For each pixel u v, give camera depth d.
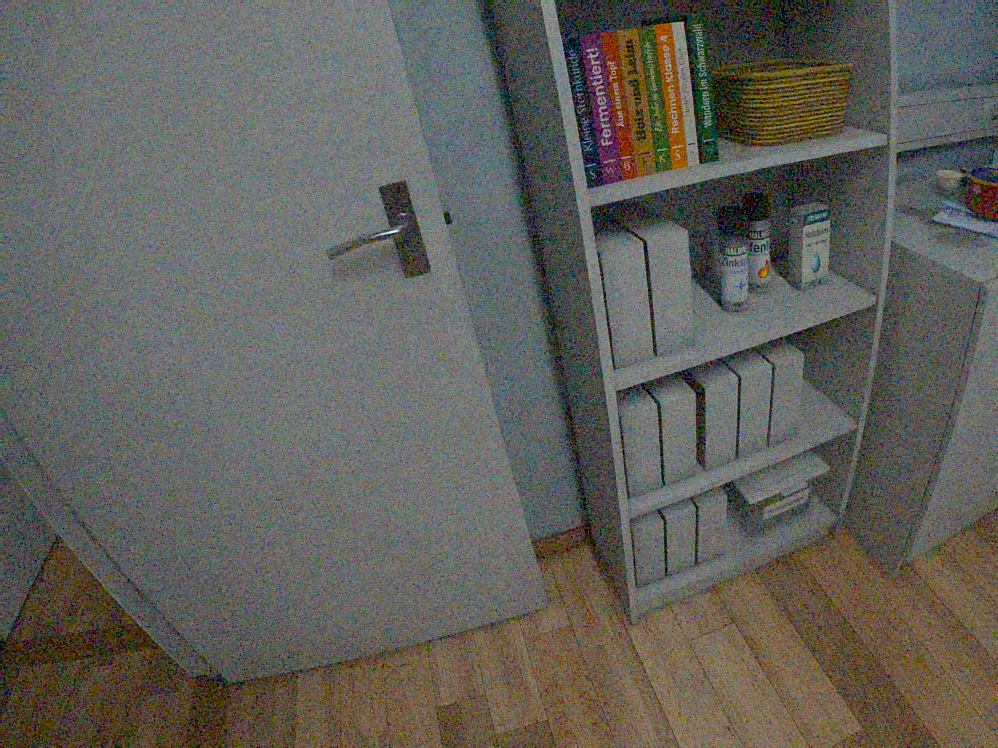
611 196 0.750
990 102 1.056
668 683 1.092
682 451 1.051
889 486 1.101
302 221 0.792
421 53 0.868
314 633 1.214
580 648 1.220
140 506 0.954
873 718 0.883
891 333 0.997
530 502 1.384
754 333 0.930
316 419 0.950
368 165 0.776
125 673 1.310
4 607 1.480
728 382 0.996
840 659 1.018
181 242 0.761
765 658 1.078
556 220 0.880
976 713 0.801
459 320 0.922
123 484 0.924
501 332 1.146
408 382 0.955
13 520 1.682
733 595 1.241
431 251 0.858
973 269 0.780
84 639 1.431
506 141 0.969
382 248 0.839
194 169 0.718
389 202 0.804
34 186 0.660
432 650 1.289
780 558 1.293
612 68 0.698
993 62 1.075
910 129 1.059
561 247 0.902
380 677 1.241
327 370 0.912
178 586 1.066
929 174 1.192
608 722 1.045
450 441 1.031
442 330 0.924
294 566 1.100
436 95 0.906
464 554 1.179
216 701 1.218
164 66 0.642
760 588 1.236
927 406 0.936
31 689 1.257
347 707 1.177
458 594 1.240
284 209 0.777
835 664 1.013
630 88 0.715
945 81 1.077
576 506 1.426
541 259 1.090
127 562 1.010
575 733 1.039
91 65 0.611
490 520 1.146
